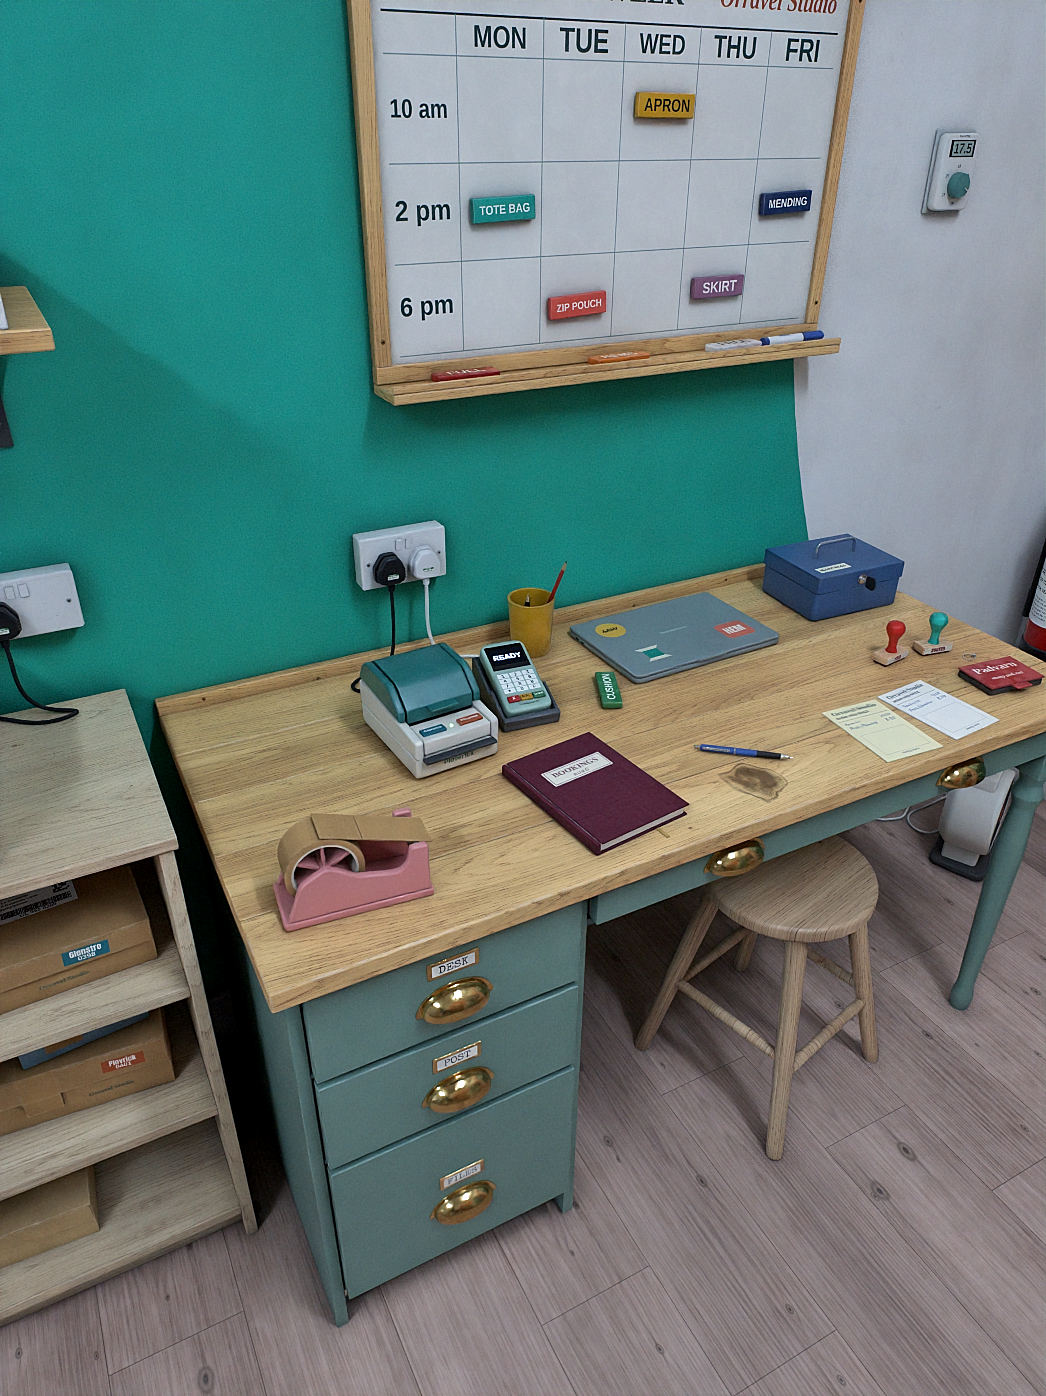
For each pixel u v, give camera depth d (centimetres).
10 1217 143.6
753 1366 140.6
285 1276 151.2
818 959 183.4
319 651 161.9
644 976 204.5
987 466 219.6
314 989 106.2
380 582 154.6
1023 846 175.3
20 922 128.3
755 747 145.0
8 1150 134.7
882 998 199.7
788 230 166.0
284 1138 150.4
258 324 134.6
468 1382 138.6
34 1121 137.6
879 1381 139.0
